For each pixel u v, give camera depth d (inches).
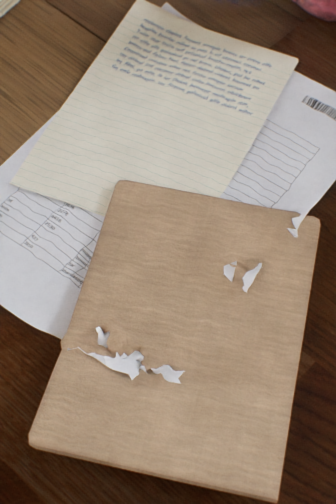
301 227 23.29
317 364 21.19
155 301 21.90
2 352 21.30
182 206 23.61
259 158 24.79
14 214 23.75
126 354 21.04
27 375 20.96
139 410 20.00
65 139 25.27
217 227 23.25
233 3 28.78
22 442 20.00
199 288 22.17
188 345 21.20
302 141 25.18
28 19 28.26
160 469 18.96
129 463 19.03
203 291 22.12
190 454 19.24
